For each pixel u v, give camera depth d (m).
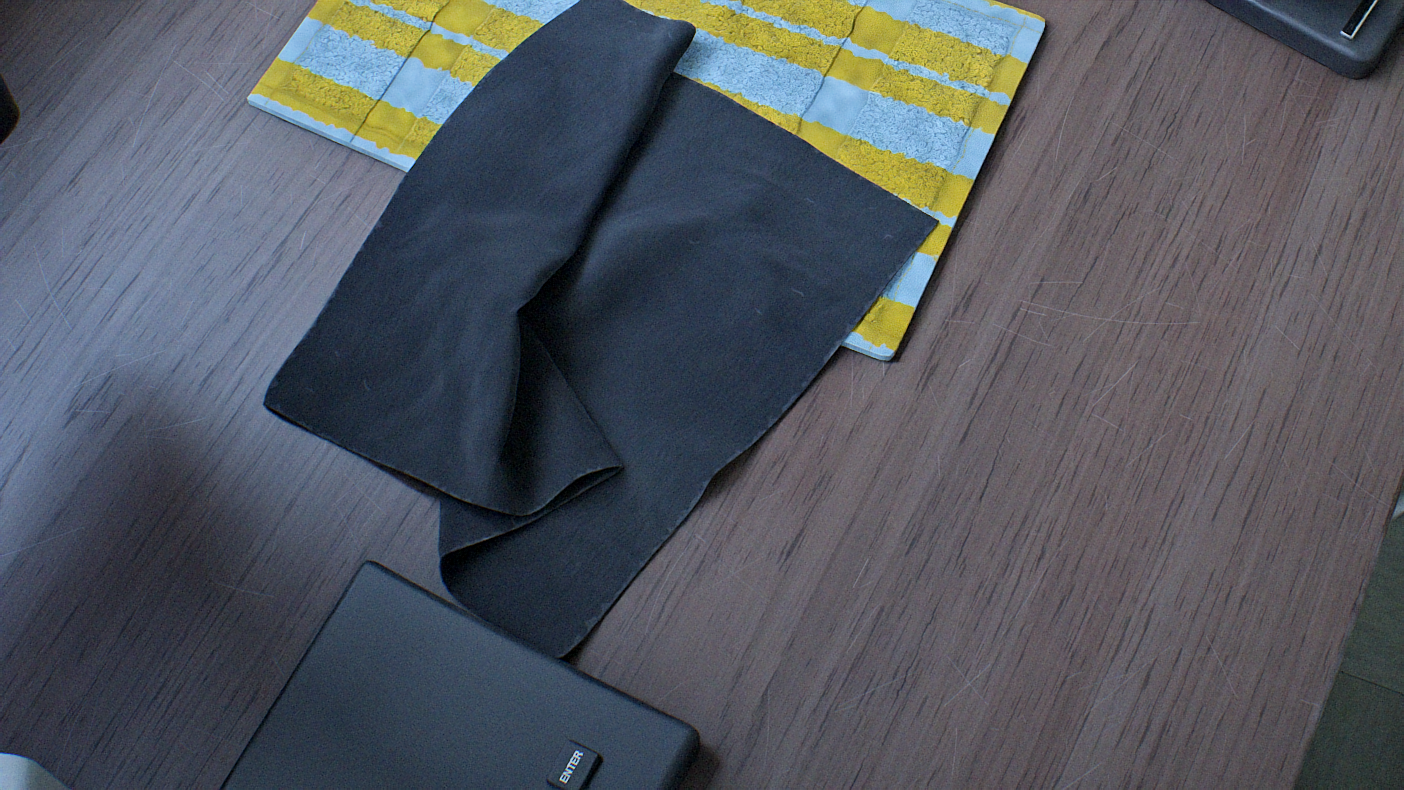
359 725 0.534
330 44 0.727
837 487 0.629
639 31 0.741
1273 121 0.751
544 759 0.535
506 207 0.680
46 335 0.628
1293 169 0.736
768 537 0.614
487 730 0.539
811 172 0.708
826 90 0.736
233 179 0.684
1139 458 0.647
